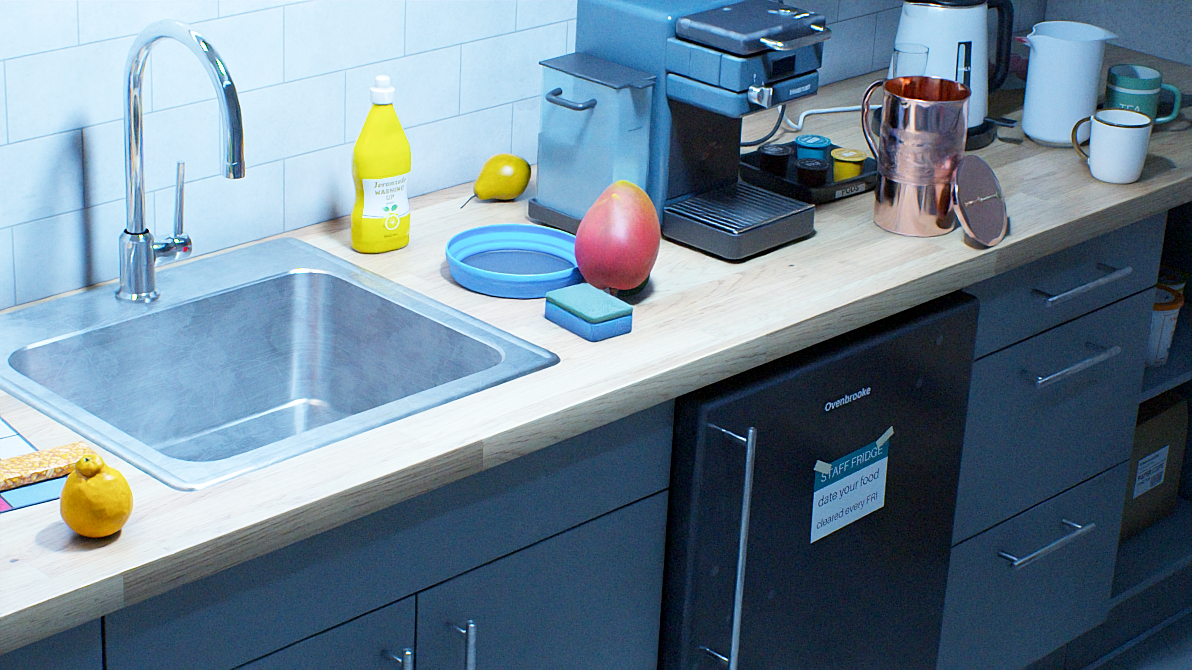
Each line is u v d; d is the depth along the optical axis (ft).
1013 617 11.830
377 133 9.858
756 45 9.799
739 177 11.151
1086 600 12.318
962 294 10.492
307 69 10.033
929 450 10.557
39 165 9.230
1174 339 12.953
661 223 10.354
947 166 10.413
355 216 9.991
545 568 9.131
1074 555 12.078
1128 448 12.133
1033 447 11.456
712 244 10.137
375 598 8.508
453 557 8.737
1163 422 13.173
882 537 10.504
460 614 8.862
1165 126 12.172
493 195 10.637
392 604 8.584
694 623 9.702
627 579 9.516
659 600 9.710
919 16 11.500
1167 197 11.358
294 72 9.988
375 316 9.672
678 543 9.593
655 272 9.992
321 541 8.227
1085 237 10.939
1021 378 11.181
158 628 7.816
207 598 7.930
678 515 9.553
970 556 11.353
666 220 10.285
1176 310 12.470
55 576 7.405
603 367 9.065
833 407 9.925
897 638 10.855
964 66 11.537
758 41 9.801
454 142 10.773
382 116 9.850
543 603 9.188
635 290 9.768
